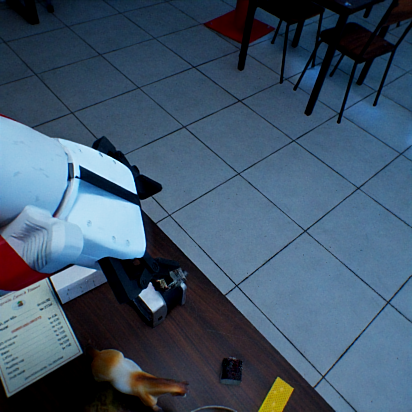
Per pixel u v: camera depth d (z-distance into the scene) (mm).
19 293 828
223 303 863
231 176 2180
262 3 2690
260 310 1666
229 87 2763
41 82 2571
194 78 2792
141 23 3253
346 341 1613
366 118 2687
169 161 2207
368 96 2875
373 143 2511
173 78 2764
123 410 705
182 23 3330
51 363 743
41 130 2267
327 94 2835
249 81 2841
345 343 1607
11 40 2870
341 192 2186
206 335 812
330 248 1921
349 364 1552
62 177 257
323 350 1578
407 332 1668
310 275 1807
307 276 1801
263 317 1646
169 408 715
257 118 2558
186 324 823
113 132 2320
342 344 1603
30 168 235
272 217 2014
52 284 851
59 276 790
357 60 2300
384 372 1545
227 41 3204
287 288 1749
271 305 1686
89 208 287
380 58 3287
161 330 809
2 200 228
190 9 3525
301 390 759
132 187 362
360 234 1999
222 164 2236
